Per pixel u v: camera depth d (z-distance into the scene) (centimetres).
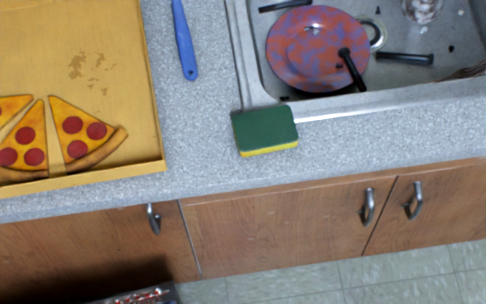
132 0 133.7
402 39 149.8
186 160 122.0
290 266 191.5
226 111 125.3
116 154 122.2
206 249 166.7
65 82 127.5
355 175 137.0
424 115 124.4
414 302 203.7
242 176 120.7
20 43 130.6
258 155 122.1
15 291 175.8
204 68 128.5
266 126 120.3
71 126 123.1
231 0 133.3
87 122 123.4
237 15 132.2
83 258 159.7
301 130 123.7
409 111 124.8
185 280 189.2
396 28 150.8
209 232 155.7
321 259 189.5
